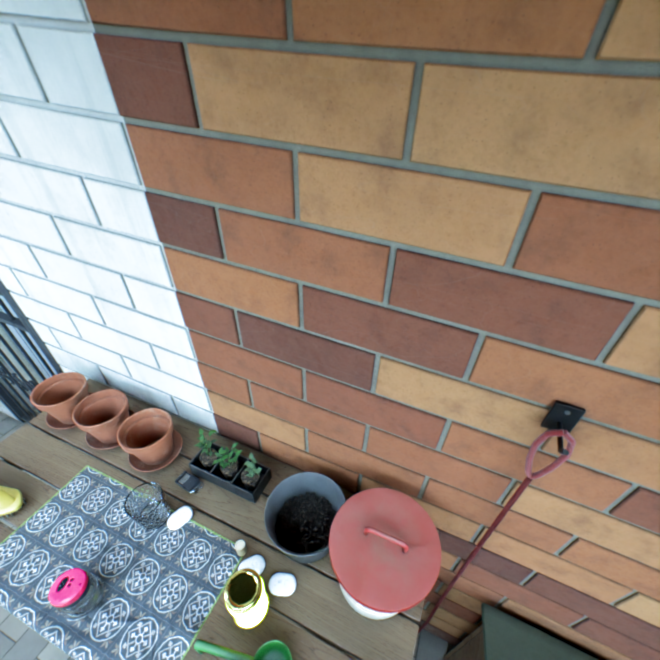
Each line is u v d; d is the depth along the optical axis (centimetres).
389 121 40.6
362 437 79.4
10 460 98.4
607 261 40.2
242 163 51.1
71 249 81.2
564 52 32.0
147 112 52.4
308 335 67.0
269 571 80.8
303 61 40.5
